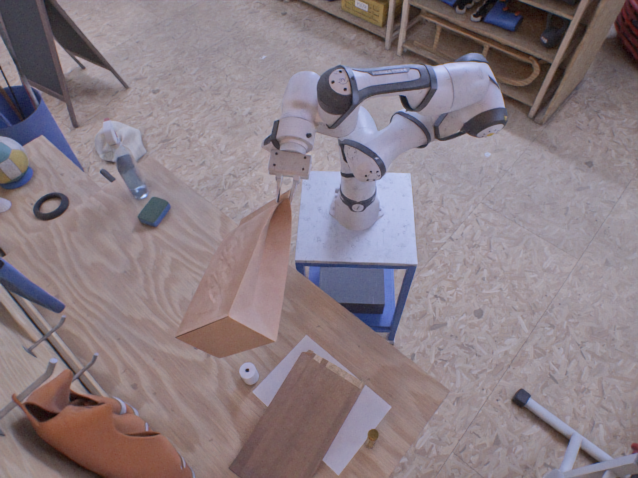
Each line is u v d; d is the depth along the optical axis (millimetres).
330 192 1584
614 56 3244
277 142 984
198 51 3372
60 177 2013
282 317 1268
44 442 569
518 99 2863
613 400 1907
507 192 2554
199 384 1167
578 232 2392
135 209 1495
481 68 1015
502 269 2275
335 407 1096
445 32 3274
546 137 2793
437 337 2081
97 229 1452
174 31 3529
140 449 626
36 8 2448
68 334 1251
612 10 2473
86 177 2010
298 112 972
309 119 977
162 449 663
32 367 805
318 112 992
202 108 3008
